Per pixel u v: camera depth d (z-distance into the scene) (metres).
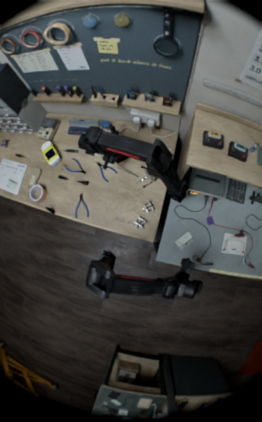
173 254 1.059
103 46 0.515
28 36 0.448
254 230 1.038
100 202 1.010
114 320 1.740
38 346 1.720
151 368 1.460
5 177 1.080
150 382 1.422
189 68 0.539
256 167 0.678
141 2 0.258
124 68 0.622
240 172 0.681
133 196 1.002
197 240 1.060
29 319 1.786
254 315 1.611
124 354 1.512
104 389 0.937
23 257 1.906
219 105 0.702
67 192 1.032
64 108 1.056
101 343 1.701
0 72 0.602
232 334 1.600
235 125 0.711
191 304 1.712
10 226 1.972
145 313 1.732
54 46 0.519
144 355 1.645
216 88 0.592
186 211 1.090
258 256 1.010
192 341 1.635
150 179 0.991
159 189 0.998
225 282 1.717
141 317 1.728
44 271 1.867
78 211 1.012
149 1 0.252
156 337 1.677
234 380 1.441
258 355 1.479
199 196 1.096
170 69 0.572
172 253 1.060
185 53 0.475
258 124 0.674
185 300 1.724
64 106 1.031
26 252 1.912
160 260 1.059
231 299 1.679
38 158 1.080
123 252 1.844
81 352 1.690
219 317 1.657
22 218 1.974
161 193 0.994
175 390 1.000
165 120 0.963
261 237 1.026
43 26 0.407
